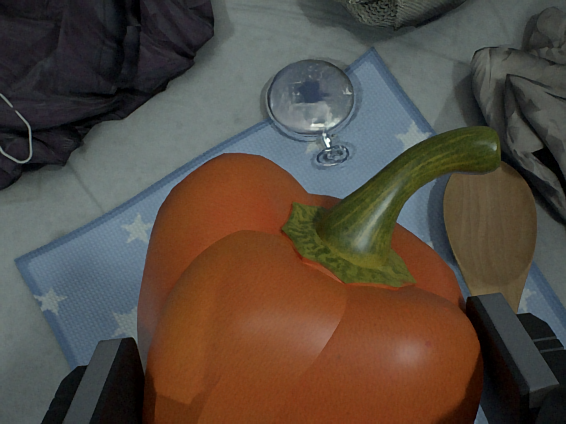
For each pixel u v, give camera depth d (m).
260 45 0.394
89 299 0.350
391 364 0.120
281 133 0.373
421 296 0.133
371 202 0.141
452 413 0.125
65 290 0.352
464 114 0.373
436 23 0.392
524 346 0.124
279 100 0.368
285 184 0.155
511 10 0.393
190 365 0.124
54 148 0.363
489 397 0.136
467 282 0.327
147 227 0.361
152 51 0.367
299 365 0.122
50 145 0.364
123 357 0.140
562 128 0.330
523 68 0.357
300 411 0.123
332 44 0.392
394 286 0.135
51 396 0.336
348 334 0.123
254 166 0.152
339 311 0.125
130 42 0.361
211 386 0.122
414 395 0.120
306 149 0.370
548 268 0.343
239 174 0.149
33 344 0.345
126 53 0.362
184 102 0.385
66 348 0.342
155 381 0.130
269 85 0.373
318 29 0.395
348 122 0.374
